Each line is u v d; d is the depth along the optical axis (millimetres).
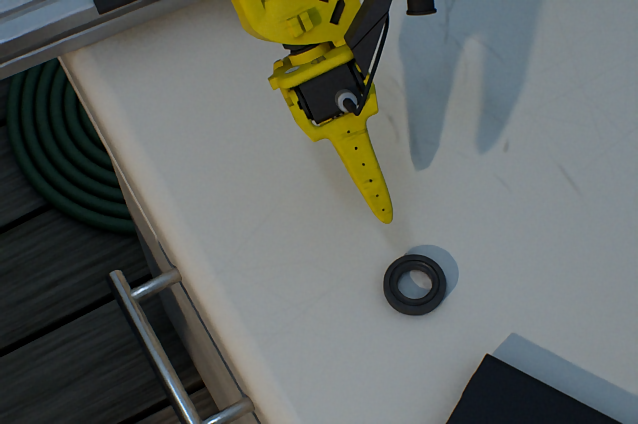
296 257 773
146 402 1363
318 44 710
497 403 709
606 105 816
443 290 752
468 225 779
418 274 765
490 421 704
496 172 796
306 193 793
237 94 829
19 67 837
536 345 741
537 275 762
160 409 1362
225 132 816
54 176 1476
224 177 801
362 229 780
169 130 818
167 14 861
